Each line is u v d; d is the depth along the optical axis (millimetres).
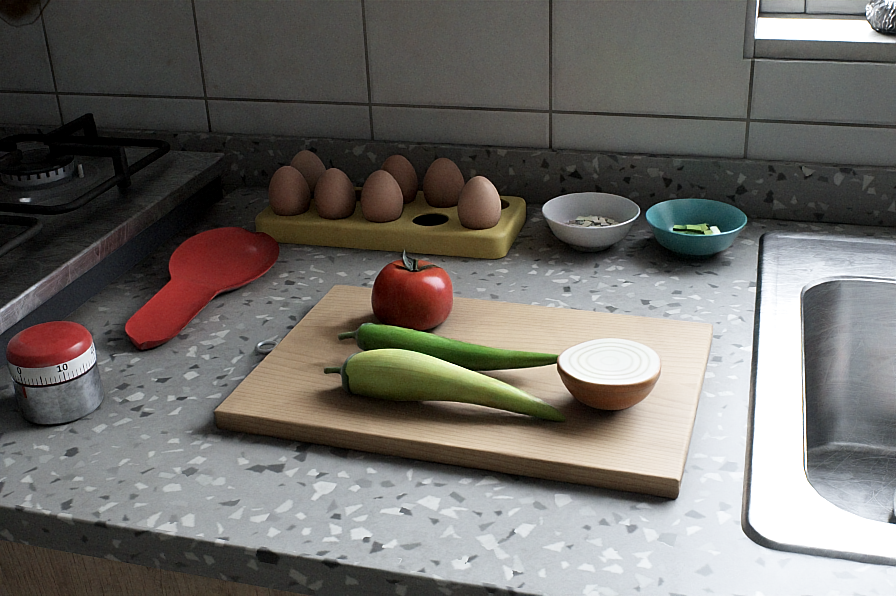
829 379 990
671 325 853
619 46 1065
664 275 976
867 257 989
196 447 751
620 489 684
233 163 1235
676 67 1059
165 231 1058
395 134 1174
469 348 788
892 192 1041
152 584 746
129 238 986
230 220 1145
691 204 1049
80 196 1000
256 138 1212
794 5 1123
